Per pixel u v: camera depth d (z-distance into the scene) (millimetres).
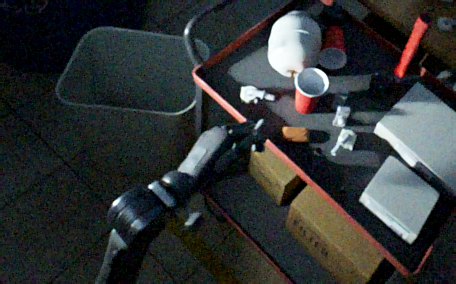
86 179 1885
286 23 1336
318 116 1319
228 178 1787
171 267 1758
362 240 1549
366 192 1157
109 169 1874
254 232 1692
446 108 1362
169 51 1804
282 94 1340
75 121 1624
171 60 1838
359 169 1248
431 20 1303
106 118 1599
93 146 1740
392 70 1470
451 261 1960
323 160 1244
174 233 1823
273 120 1285
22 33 1915
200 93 1347
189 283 1739
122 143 1723
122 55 1821
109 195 1864
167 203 924
